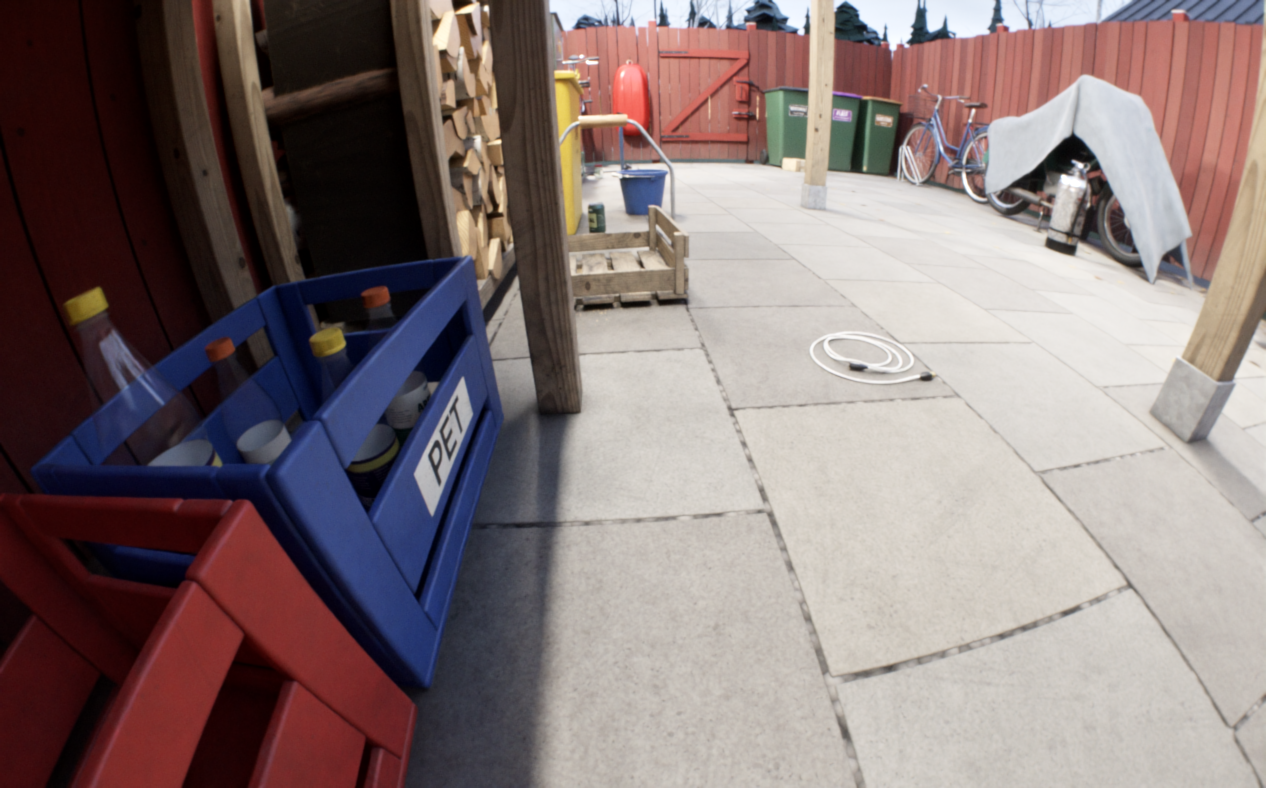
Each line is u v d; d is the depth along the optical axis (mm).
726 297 1033
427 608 339
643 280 956
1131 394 627
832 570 406
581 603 394
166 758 90
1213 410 449
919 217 2190
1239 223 334
